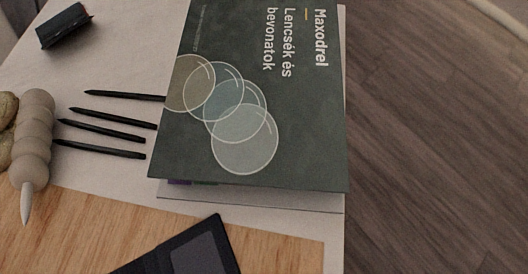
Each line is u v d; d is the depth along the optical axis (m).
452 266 1.030
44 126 0.392
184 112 0.381
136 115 0.441
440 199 1.159
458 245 1.066
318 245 0.337
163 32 0.531
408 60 1.538
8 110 0.403
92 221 0.361
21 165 0.347
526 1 1.451
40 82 0.485
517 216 1.101
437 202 1.154
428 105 1.390
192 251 0.332
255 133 0.363
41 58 0.515
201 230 0.342
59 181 0.391
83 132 0.429
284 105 0.379
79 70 0.494
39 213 0.367
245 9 0.460
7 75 0.499
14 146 0.361
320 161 0.342
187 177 0.341
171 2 0.574
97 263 0.335
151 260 0.332
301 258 0.331
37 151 0.371
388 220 1.129
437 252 1.059
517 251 1.035
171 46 0.512
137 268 0.329
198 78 0.404
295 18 0.446
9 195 0.380
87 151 0.413
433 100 1.404
